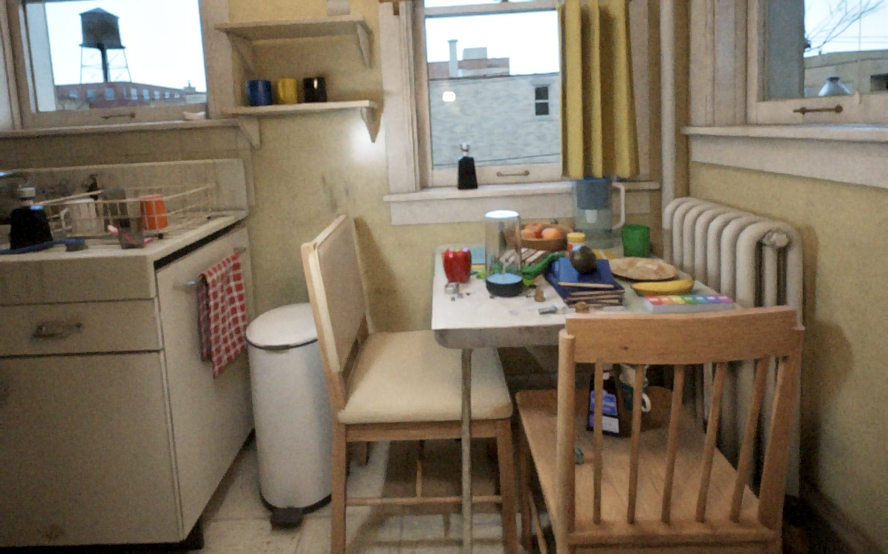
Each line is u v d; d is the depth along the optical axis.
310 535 1.324
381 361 1.372
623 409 1.131
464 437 1.072
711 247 1.242
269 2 1.669
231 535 1.338
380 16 1.644
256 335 1.385
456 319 1.032
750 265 1.109
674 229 1.432
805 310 1.161
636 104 1.648
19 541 1.212
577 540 0.800
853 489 1.047
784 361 0.731
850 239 1.023
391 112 1.673
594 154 1.574
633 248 1.389
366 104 1.464
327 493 1.432
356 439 1.172
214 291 1.312
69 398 1.173
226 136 1.709
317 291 1.131
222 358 1.344
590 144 1.594
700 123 1.551
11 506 1.204
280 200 1.733
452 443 1.673
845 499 1.070
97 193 1.654
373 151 1.708
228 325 1.405
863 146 0.961
